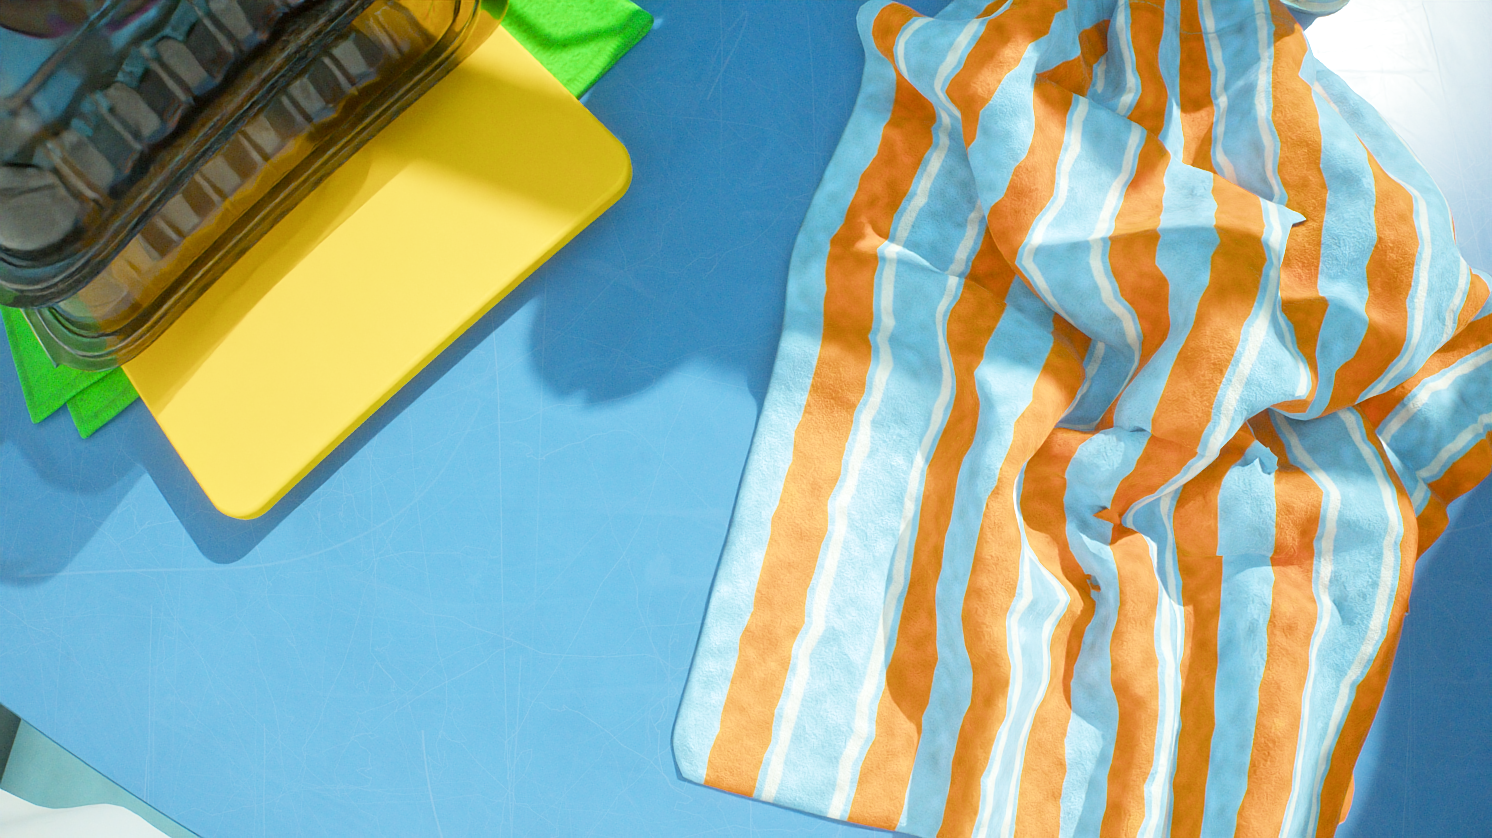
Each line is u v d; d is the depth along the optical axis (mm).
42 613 389
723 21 450
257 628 389
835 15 451
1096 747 367
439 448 406
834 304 408
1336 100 423
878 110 425
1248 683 349
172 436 380
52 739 376
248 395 384
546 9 445
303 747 378
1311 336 347
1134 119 416
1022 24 378
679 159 434
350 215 400
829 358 393
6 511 399
